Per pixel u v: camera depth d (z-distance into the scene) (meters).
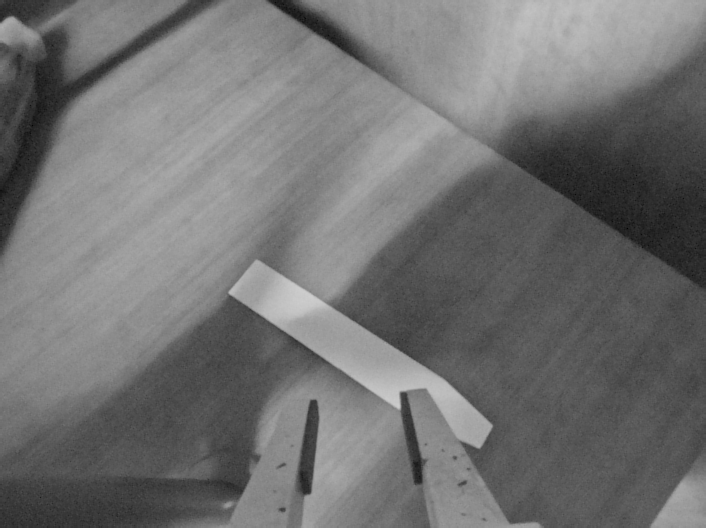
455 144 0.218
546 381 0.175
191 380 0.183
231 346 0.187
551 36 0.212
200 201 0.214
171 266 0.202
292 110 0.231
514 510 0.159
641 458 0.163
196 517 0.132
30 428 0.179
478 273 0.193
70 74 0.250
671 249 0.245
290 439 0.125
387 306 0.190
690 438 0.165
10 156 0.212
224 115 0.233
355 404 0.176
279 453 0.119
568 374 0.175
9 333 0.195
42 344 0.192
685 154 0.205
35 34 0.238
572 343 0.180
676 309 0.182
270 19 0.257
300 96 0.235
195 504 0.131
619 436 0.166
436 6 0.245
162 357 0.187
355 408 0.175
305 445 0.124
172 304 0.195
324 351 0.182
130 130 0.233
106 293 0.199
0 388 0.186
